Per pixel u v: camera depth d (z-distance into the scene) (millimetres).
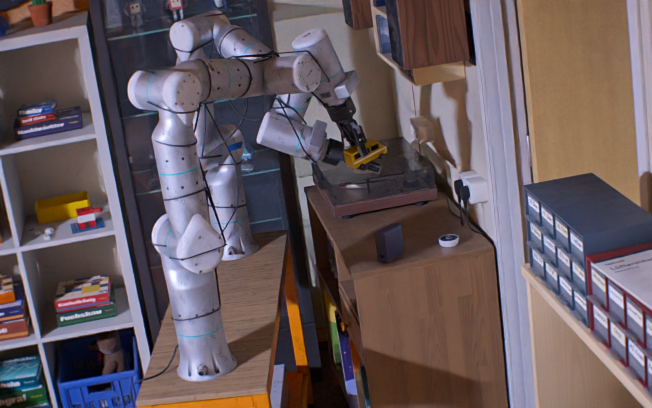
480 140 3517
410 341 3544
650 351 1727
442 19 3298
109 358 4599
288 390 4181
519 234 3480
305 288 4429
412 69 3549
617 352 1878
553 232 2088
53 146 4508
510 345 3591
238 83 3107
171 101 2877
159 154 2937
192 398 3071
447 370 3593
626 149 3441
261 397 3068
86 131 4170
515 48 3332
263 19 4124
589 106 3379
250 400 3073
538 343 2324
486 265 3519
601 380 2375
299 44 3187
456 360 3589
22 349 4711
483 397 3642
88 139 4525
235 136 3922
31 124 4186
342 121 3316
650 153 2276
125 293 4622
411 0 3268
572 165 3417
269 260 3930
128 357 4780
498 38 3303
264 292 3674
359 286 3466
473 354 3594
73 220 4404
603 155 3430
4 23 4046
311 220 4315
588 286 1945
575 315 2038
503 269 3519
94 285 4467
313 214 4310
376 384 3564
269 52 3641
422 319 3531
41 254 4617
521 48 3328
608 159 3437
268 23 4131
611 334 1894
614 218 1988
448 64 3518
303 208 4754
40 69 4418
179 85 2878
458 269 3506
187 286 3082
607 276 1838
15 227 4168
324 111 4659
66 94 4462
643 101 2248
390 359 3549
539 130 3366
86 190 4579
